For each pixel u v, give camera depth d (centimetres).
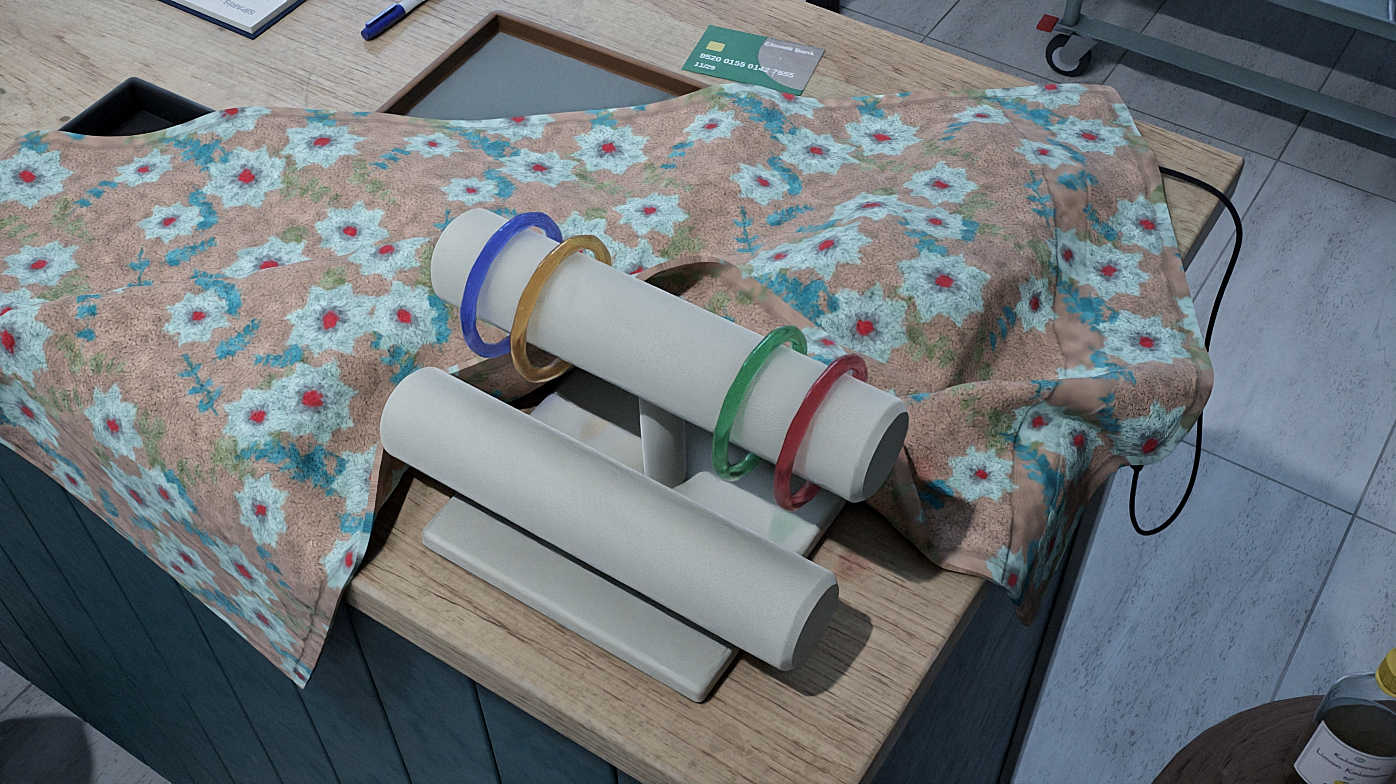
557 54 100.0
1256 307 207.7
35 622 137.8
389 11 102.8
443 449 70.5
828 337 78.4
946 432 75.8
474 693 80.8
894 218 82.8
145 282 83.7
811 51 100.3
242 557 78.1
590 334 66.5
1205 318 206.4
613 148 92.8
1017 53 247.0
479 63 99.5
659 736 67.0
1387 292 209.1
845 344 80.2
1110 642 172.7
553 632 70.7
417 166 88.8
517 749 82.7
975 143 89.5
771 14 103.3
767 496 74.1
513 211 86.1
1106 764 162.7
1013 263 81.7
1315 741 97.9
